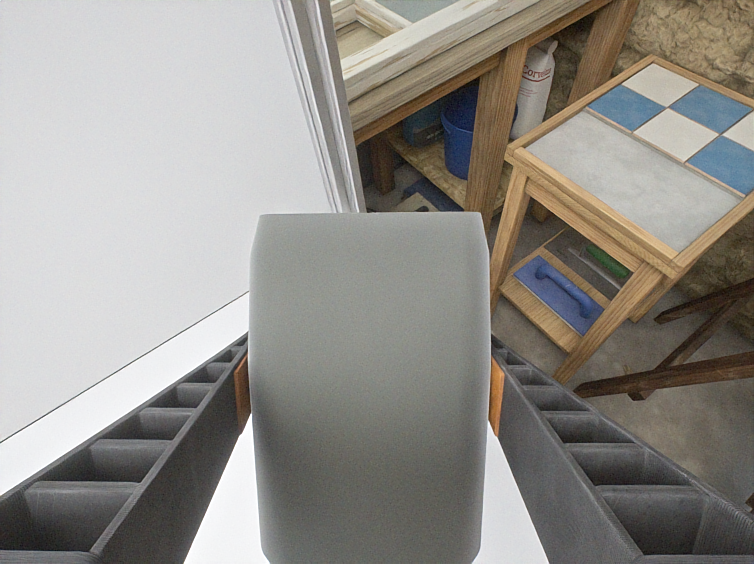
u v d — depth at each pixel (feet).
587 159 2.458
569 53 3.931
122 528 0.219
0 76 0.759
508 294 3.760
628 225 2.135
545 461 0.303
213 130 1.069
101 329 1.295
